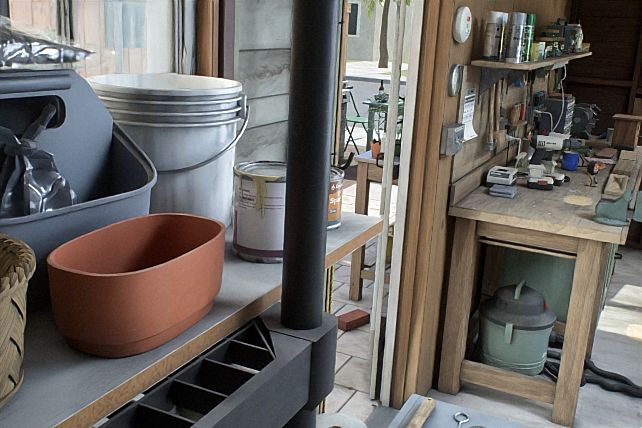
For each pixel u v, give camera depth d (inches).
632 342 153.52
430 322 121.53
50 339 23.17
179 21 49.72
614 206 111.23
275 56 66.81
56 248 22.87
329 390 27.68
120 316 21.36
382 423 117.40
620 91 215.13
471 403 125.41
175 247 27.67
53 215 24.37
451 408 70.37
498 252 147.92
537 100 173.15
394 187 282.08
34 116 28.49
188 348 23.62
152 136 31.86
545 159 137.15
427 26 104.85
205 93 31.99
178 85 38.17
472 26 114.64
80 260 24.19
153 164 32.26
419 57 106.70
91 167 29.93
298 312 26.38
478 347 147.17
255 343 26.84
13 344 18.92
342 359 138.77
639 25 208.99
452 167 116.71
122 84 36.89
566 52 160.29
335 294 170.85
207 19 50.37
